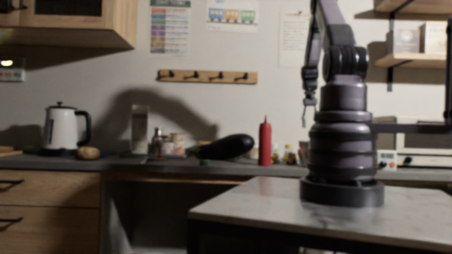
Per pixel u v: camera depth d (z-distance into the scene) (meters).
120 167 1.285
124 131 1.747
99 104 1.748
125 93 1.748
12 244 1.297
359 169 0.782
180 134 1.615
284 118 1.746
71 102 1.748
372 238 0.574
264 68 1.747
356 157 0.785
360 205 0.763
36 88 1.749
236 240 1.733
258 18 1.747
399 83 1.745
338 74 0.830
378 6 1.700
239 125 1.746
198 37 1.748
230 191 0.913
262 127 1.353
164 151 1.521
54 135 1.475
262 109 1.746
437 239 0.550
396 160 1.324
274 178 1.182
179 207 1.734
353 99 0.807
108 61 1.748
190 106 1.747
